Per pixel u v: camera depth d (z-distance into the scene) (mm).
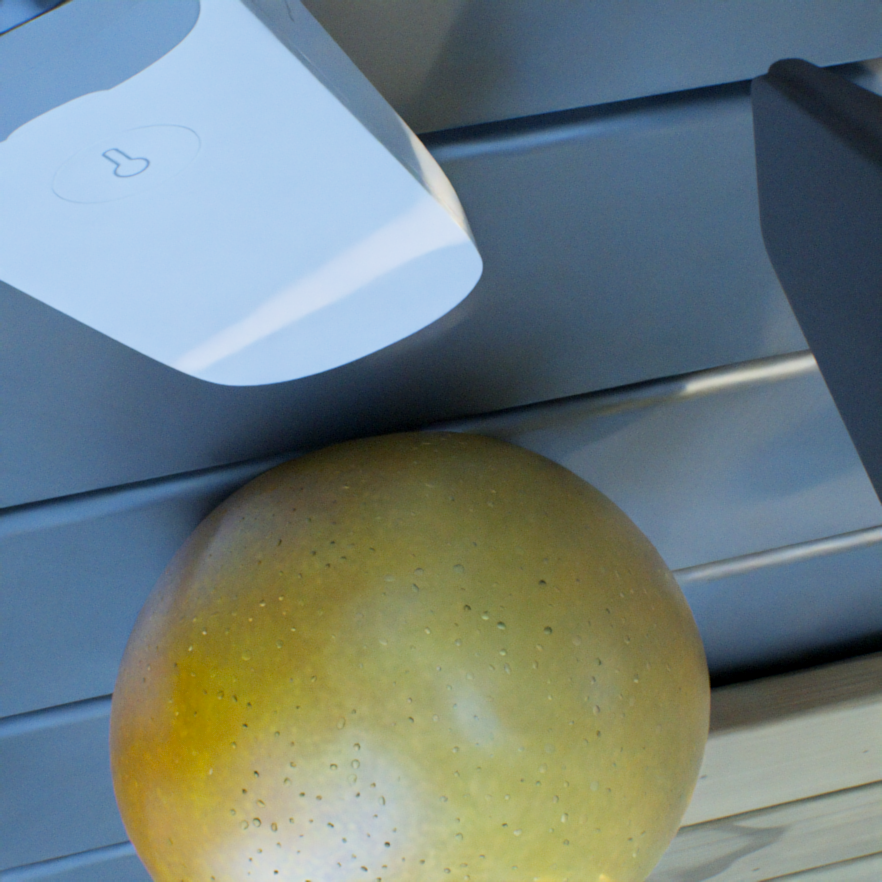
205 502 337
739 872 534
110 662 375
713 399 356
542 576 299
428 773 290
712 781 469
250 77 195
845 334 128
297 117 206
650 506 383
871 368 126
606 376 339
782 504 398
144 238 219
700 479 379
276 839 296
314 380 316
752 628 444
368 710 290
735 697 452
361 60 258
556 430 350
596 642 299
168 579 316
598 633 300
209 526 317
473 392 332
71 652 367
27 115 188
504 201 291
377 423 332
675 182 299
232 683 296
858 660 460
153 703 305
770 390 359
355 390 322
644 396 351
